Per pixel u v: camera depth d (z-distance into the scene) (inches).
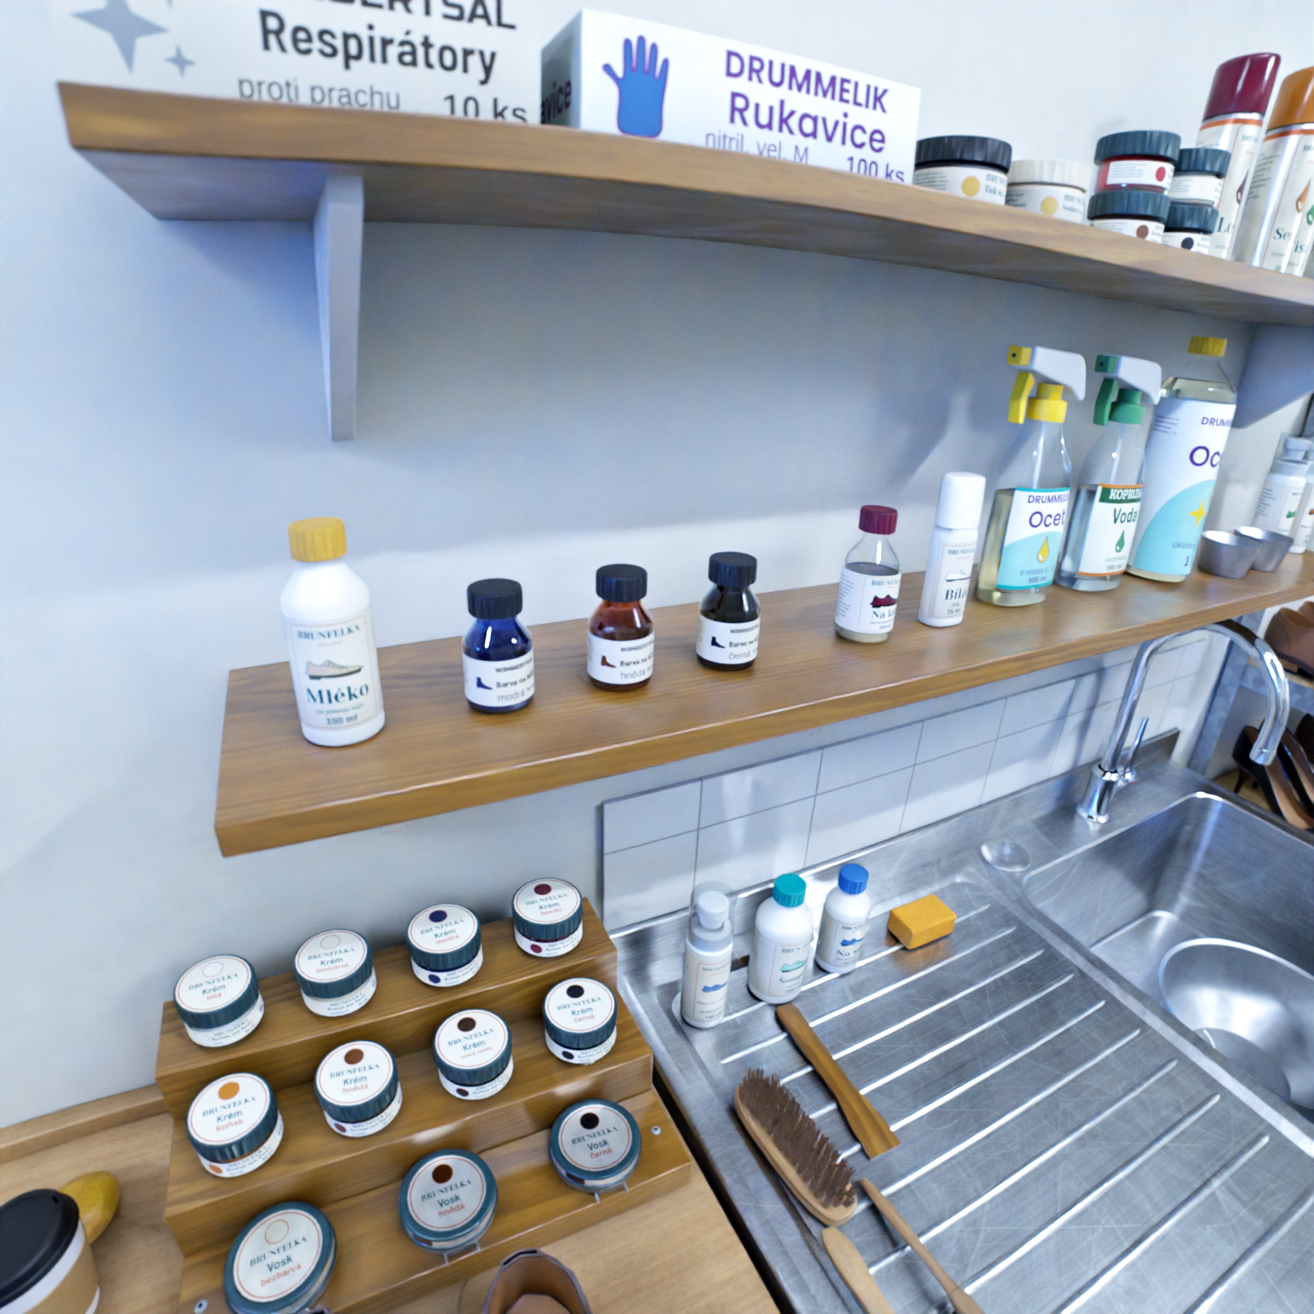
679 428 23.83
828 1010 30.05
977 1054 27.81
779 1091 25.42
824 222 16.52
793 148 15.45
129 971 22.43
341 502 20.25
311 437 19.27
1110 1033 28.43
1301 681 44.05
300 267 17.57
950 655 22.86
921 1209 22.24
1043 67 24.33
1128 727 39.61
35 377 15.92
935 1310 19.46
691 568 26.01
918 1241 20.74
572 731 18.07
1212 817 44.33
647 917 31.25
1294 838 40.05
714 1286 20.05
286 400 18.64
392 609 22.04
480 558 22.64
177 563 18.90
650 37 13.36
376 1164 20.74
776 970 29.44
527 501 22.60
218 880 22.69
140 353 16.72
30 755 18.86
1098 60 25.22
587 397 22.16
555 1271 18.09
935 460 29.02
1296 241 27.64
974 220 16.32
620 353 22.06
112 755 19.87
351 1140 20.60
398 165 11.28
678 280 21.92
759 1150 24.28
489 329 20.20
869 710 20.91
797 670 21.57
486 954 25.41
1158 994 41.03
